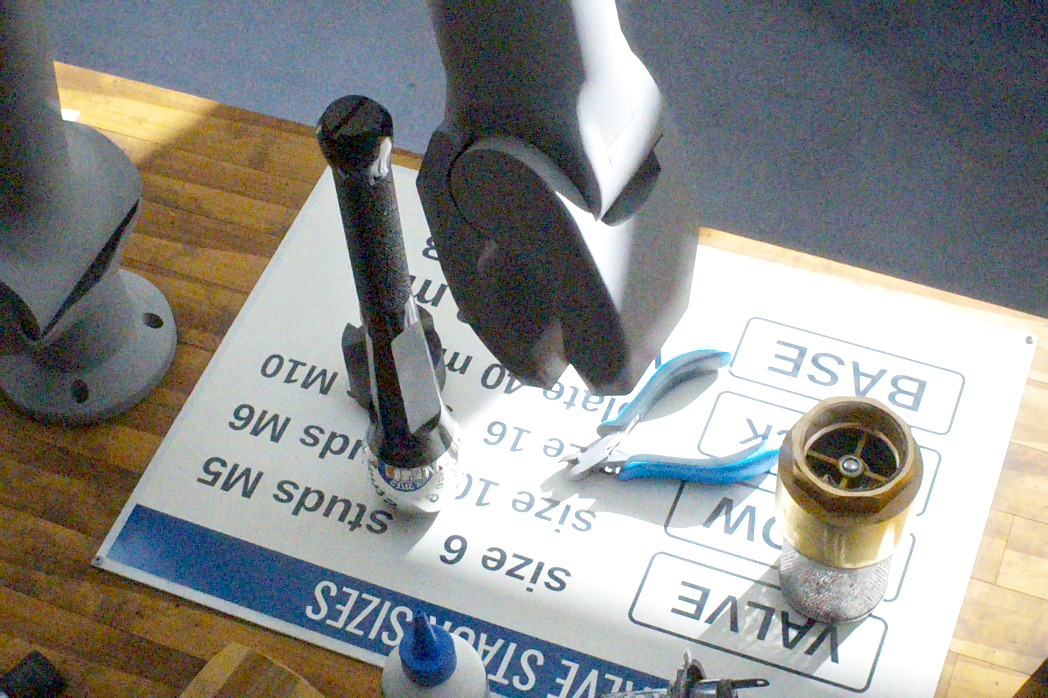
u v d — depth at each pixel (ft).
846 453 2.905
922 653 2.972
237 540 3.184
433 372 2.958
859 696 2.935
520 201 2.168
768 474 3.199
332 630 3.068
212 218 3.643
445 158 2.182
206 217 3.645
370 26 8.039
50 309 3.103
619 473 3.183
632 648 3.014
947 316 3.379
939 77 7.654
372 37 7.996
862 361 3.330
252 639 3.075
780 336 3.375
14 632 3.107
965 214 7.199
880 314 3.390
